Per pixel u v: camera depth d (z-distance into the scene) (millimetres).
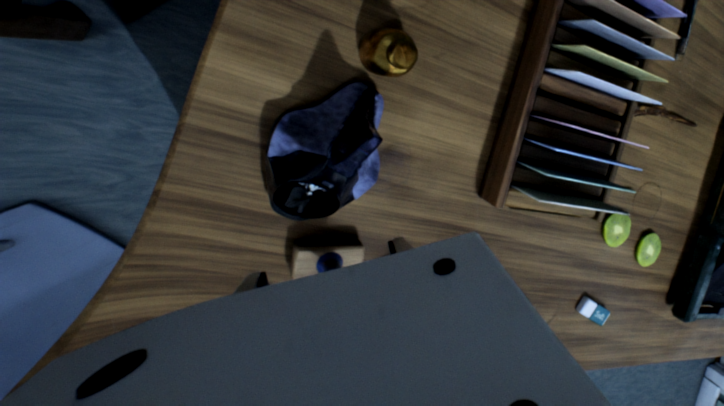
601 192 507
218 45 321
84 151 835
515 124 432
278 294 114
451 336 92
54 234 834
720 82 654
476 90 441
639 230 605
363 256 384
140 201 883
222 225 339
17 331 850
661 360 688
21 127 805
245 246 350
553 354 84
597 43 470
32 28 673
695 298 629
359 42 375
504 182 426
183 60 887
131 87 849
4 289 832
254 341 96
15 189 817
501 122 454
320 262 360
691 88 619
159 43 861
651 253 612
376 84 388
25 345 858
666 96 593
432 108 419
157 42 859
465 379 80
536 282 520
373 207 403
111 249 868
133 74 848
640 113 558
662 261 644
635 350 646
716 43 635
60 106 815
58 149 823
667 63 585
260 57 338
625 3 479
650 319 652
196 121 320
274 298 112
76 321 312
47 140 817
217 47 321
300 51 352
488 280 112
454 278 114
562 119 460
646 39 509
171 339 101
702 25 612
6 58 789
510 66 458
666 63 584
